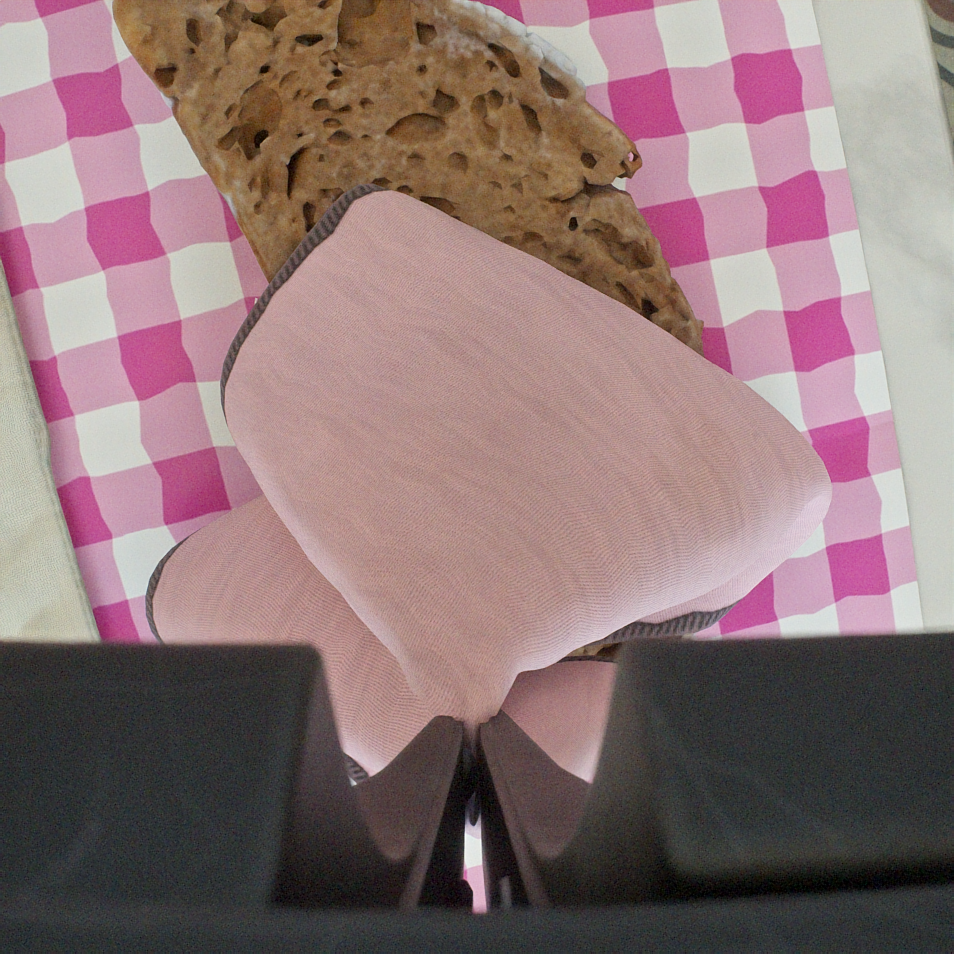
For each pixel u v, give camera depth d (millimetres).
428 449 177
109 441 238
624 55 235
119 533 242
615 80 236
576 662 207
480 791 150
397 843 87
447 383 189
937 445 257
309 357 202
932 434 256
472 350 195
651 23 234
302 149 221
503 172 223
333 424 188
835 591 260
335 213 216
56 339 234
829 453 254
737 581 238
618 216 225
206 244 234
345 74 217
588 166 225
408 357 196
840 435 253
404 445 179
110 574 243
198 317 236
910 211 247
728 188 242
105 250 232
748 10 236
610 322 206
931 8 981
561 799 103
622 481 177
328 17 214
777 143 241
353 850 54
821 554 258
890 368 253
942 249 249
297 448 188
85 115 227
